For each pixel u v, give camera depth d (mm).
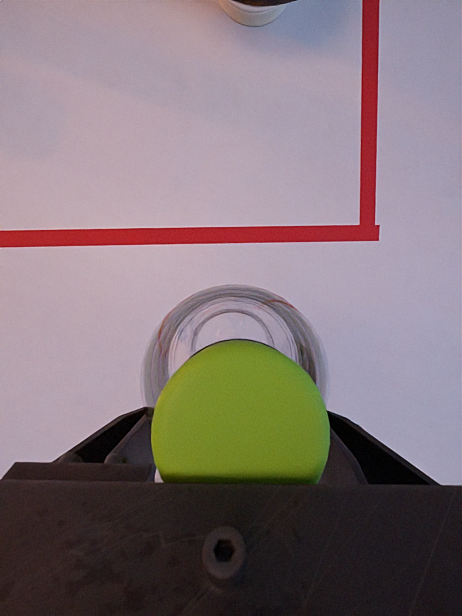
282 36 391
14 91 387
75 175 405
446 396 473
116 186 409
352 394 466
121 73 389
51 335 434
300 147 411
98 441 85
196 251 425
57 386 445
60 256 419
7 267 418
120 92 392
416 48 400
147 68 390
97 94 392
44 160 400
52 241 415
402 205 428
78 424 454
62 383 444
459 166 424
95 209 412
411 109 410
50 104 391
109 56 386
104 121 397
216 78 395
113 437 89
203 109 400
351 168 418
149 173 408
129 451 75
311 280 438
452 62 404
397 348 458
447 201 430
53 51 382
